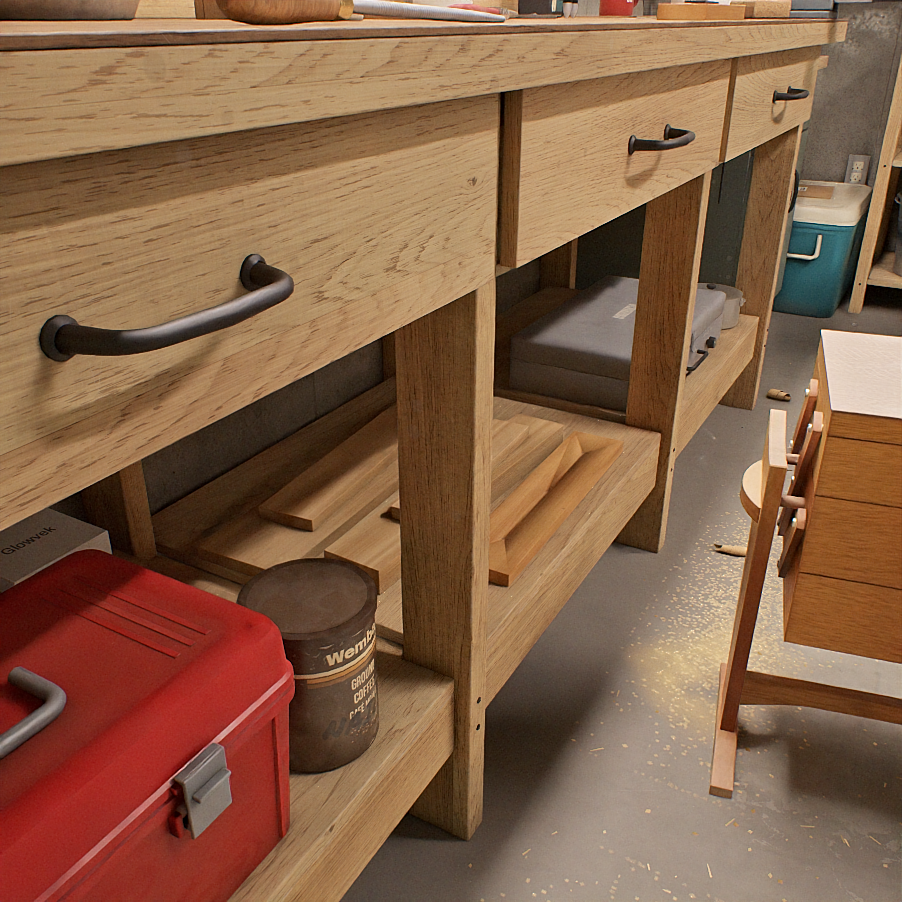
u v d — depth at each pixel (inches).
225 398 19.55
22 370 14.99
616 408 64.46
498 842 42.49
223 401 19.52
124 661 25.80
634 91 37.62
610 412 64.44
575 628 57.33
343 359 66.50
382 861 41.52
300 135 19.79
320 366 22.37
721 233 89.11
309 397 63.83
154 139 14.77
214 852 27.16
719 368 73.82
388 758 34.48
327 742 33.11
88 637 26.79
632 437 60.59
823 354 41.17
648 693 51.85
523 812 44.09
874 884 40.50
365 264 23.10
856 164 125.82
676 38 36.98
